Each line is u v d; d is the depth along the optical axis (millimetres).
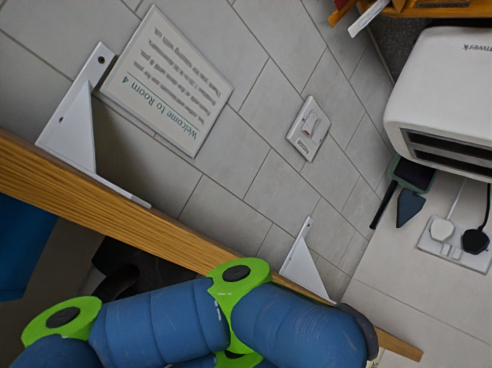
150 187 529
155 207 543
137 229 269
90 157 362
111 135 471
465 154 615
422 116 602
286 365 69
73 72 422
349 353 65
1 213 339
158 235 282
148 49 468
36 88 402
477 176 663
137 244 272
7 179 205
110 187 312
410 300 941
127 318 82
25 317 469
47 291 479
